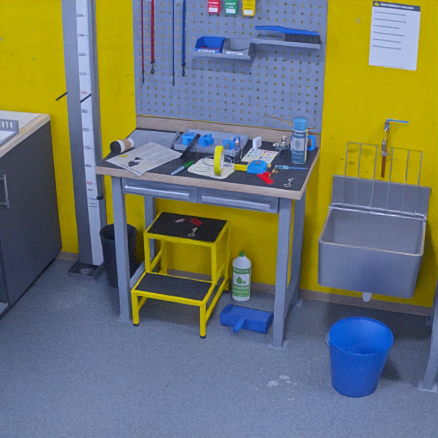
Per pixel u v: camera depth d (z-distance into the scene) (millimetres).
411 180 3489
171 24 3456
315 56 3338
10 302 3703
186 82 3586
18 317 3766
